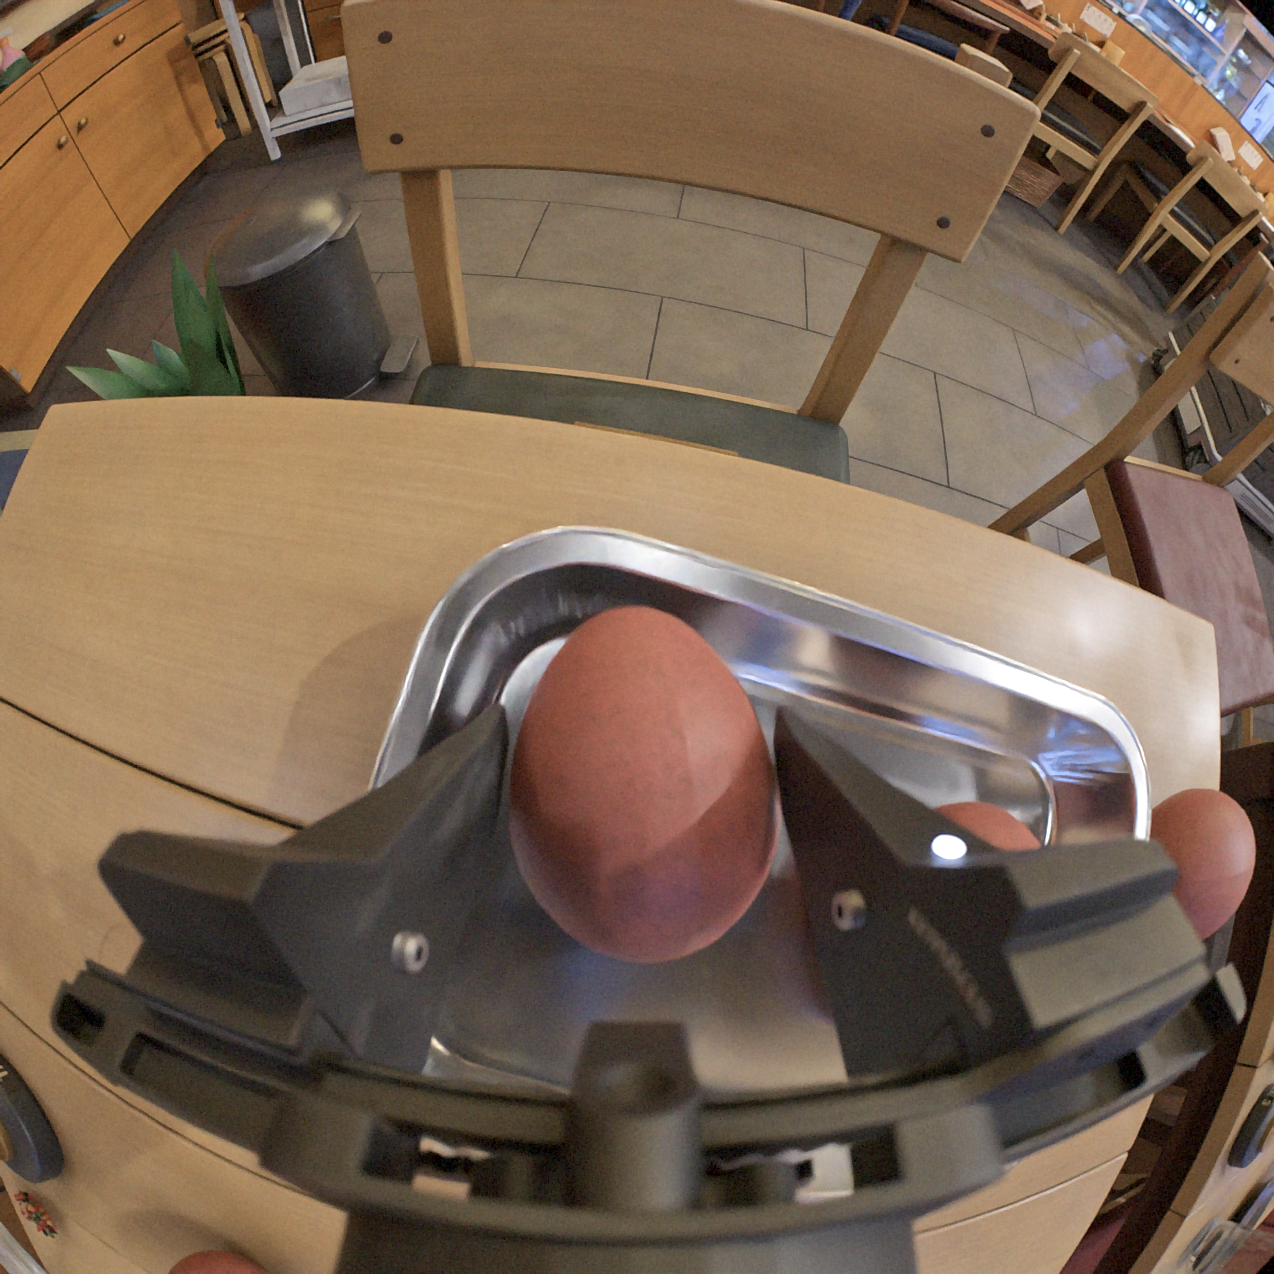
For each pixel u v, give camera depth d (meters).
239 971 0.054
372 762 0.157
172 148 0.935
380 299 1.031
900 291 0.359
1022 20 0.745
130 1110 0.115
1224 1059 0.181
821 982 0.149
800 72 0.201
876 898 0.075
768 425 0.487
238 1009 0.050
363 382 0.938
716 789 0.105
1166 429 1.163
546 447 0.183
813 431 0.489
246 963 0.053
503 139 0.267
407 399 0.972
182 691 0.157
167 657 0.159
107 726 0.151
